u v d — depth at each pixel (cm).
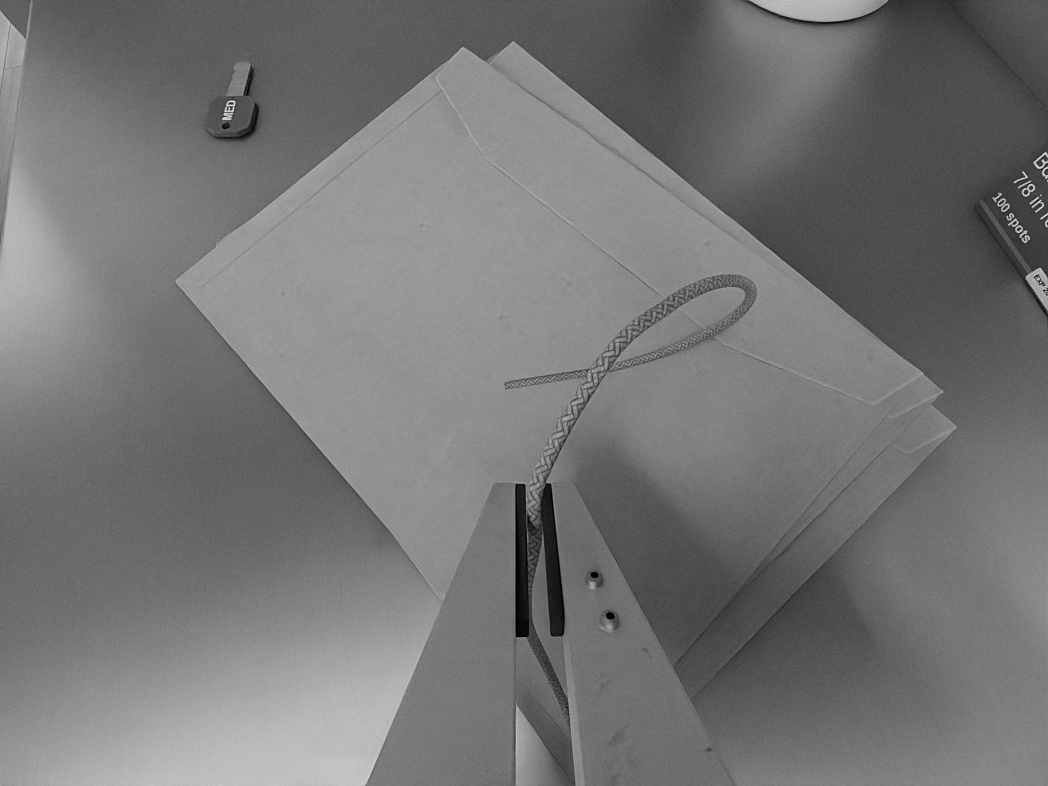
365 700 16.7
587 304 20.4
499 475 18.7
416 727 5.8
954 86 27.4
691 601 16.8
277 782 15.8
